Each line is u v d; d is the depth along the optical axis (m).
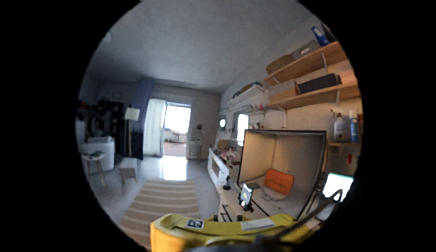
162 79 1.975
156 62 1.239
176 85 2.417
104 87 1.138
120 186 0.513
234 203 0.354
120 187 0.497
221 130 2.240
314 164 0.328
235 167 0.938
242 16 0.458
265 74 0.981
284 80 0.644
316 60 0.248
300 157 0.459
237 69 1.548
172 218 0.058
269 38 0.671
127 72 1.232
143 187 0.795
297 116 0.568
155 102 2.179
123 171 0.658
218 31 0.724
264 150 0.675
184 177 1.508
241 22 0.546
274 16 0.330
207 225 0.059
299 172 0.427
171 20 0.459
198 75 1.888
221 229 0.051
